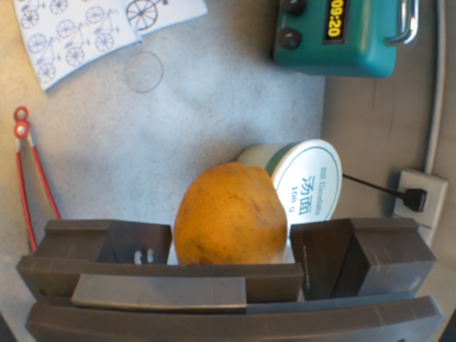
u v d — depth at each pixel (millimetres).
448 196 439
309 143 304
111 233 76
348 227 87
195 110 301
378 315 56
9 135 170
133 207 291
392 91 466
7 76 146
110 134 245
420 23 370
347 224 88
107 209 270
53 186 220
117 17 184
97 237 73
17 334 218
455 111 386
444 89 388
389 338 58
